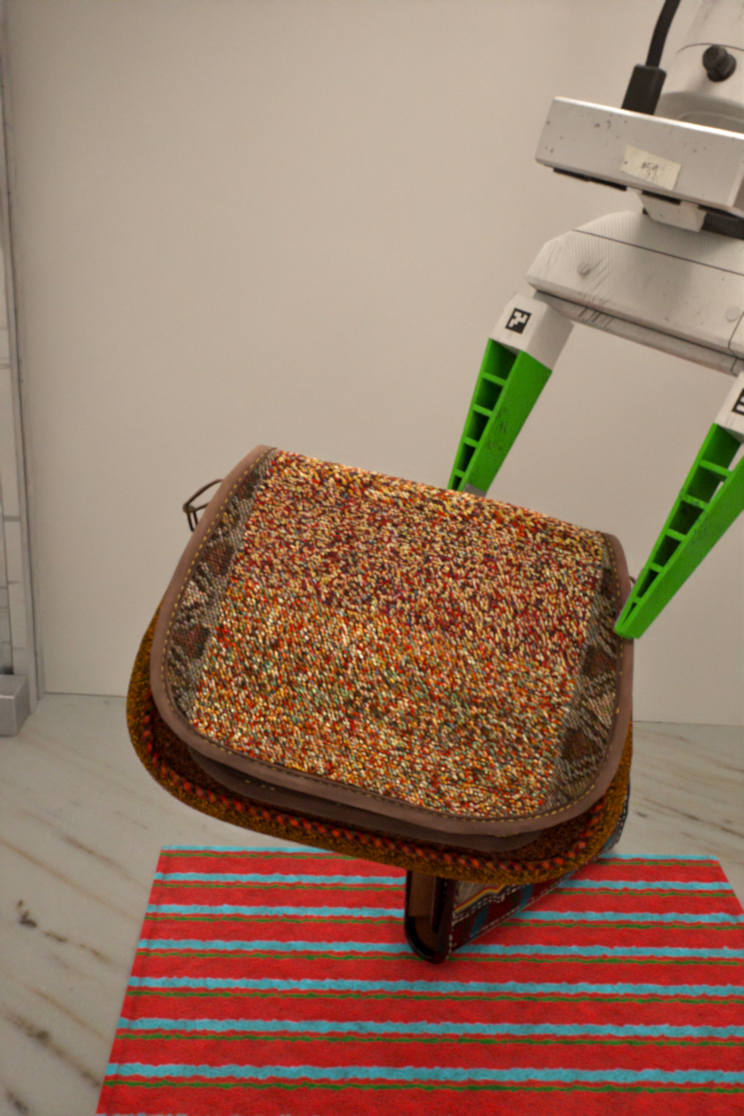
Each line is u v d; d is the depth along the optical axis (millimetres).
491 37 897
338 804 493
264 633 491
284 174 933
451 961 766
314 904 814
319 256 953
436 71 905
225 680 490
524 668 492
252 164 931
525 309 544
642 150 457
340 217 942
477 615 493
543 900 827
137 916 801
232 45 903
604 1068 686
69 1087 663
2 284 927
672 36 893
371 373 983
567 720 490
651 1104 663
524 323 542
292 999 728
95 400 996
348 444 1003
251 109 918
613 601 504
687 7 886
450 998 734
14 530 993
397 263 953
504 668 490
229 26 899
